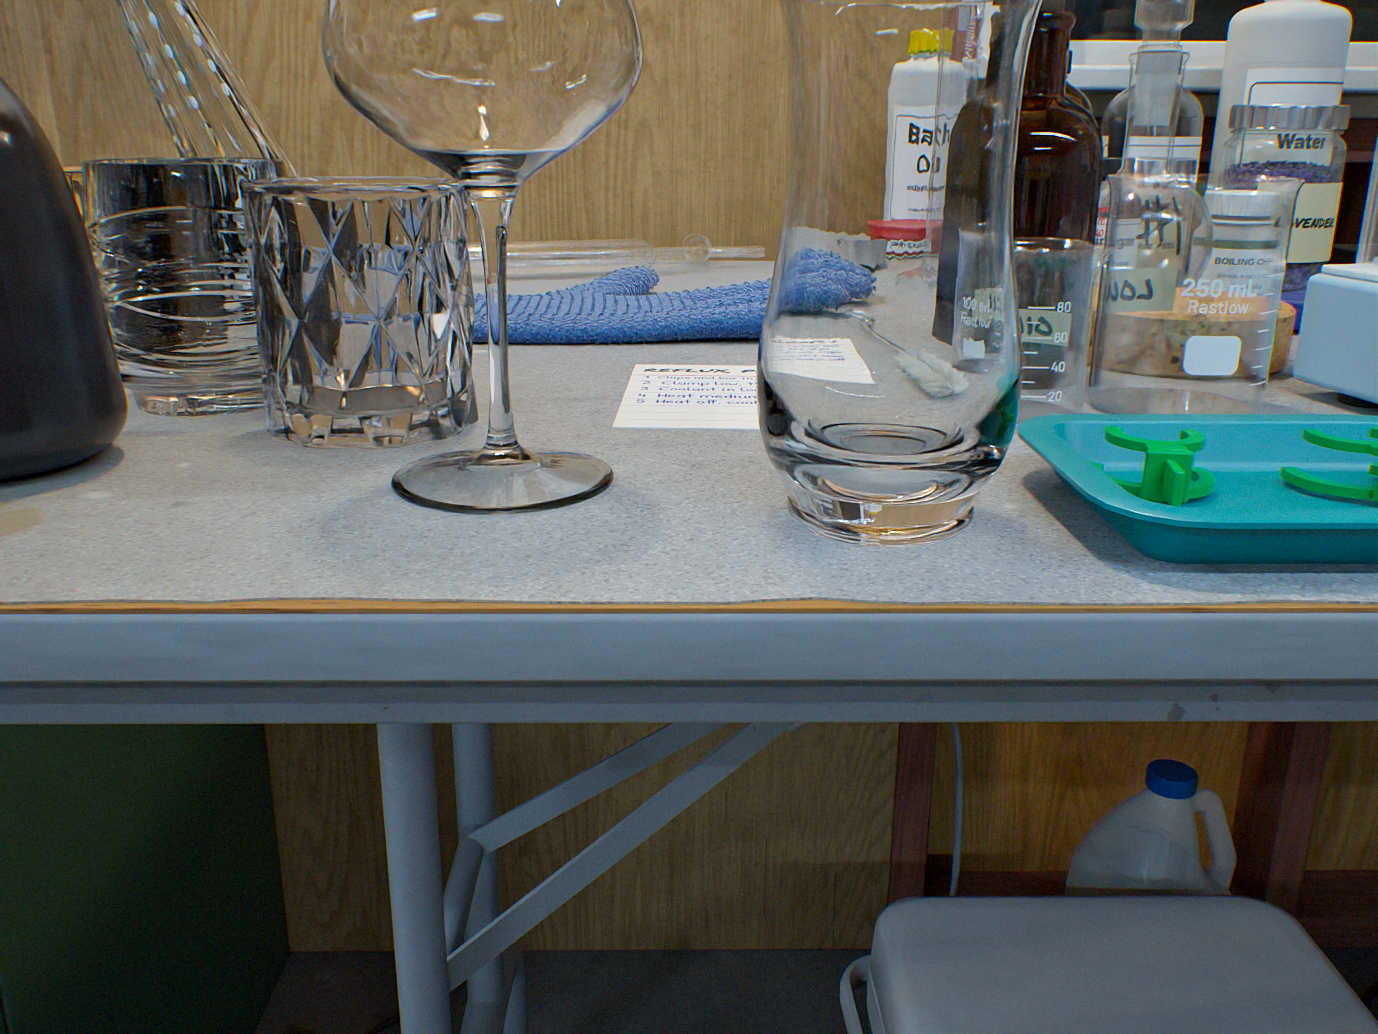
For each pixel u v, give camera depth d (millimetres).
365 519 368
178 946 991
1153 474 372
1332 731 1329
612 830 706
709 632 304
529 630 304
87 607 303
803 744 1225
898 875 1274
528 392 539
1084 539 353
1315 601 309
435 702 370
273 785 1232
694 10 1012
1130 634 306
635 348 643
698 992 1237
